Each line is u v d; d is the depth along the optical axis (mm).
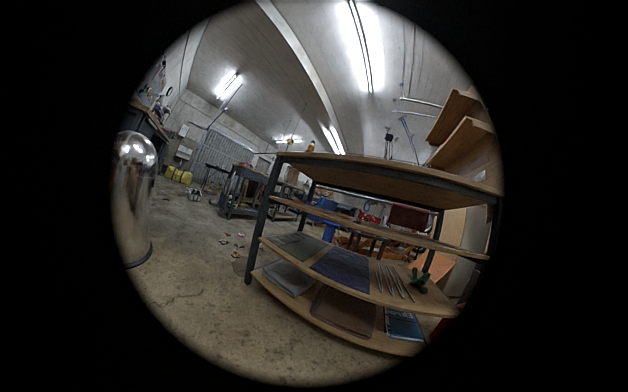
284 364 132
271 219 2354
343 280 353
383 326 257
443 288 426
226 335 176
